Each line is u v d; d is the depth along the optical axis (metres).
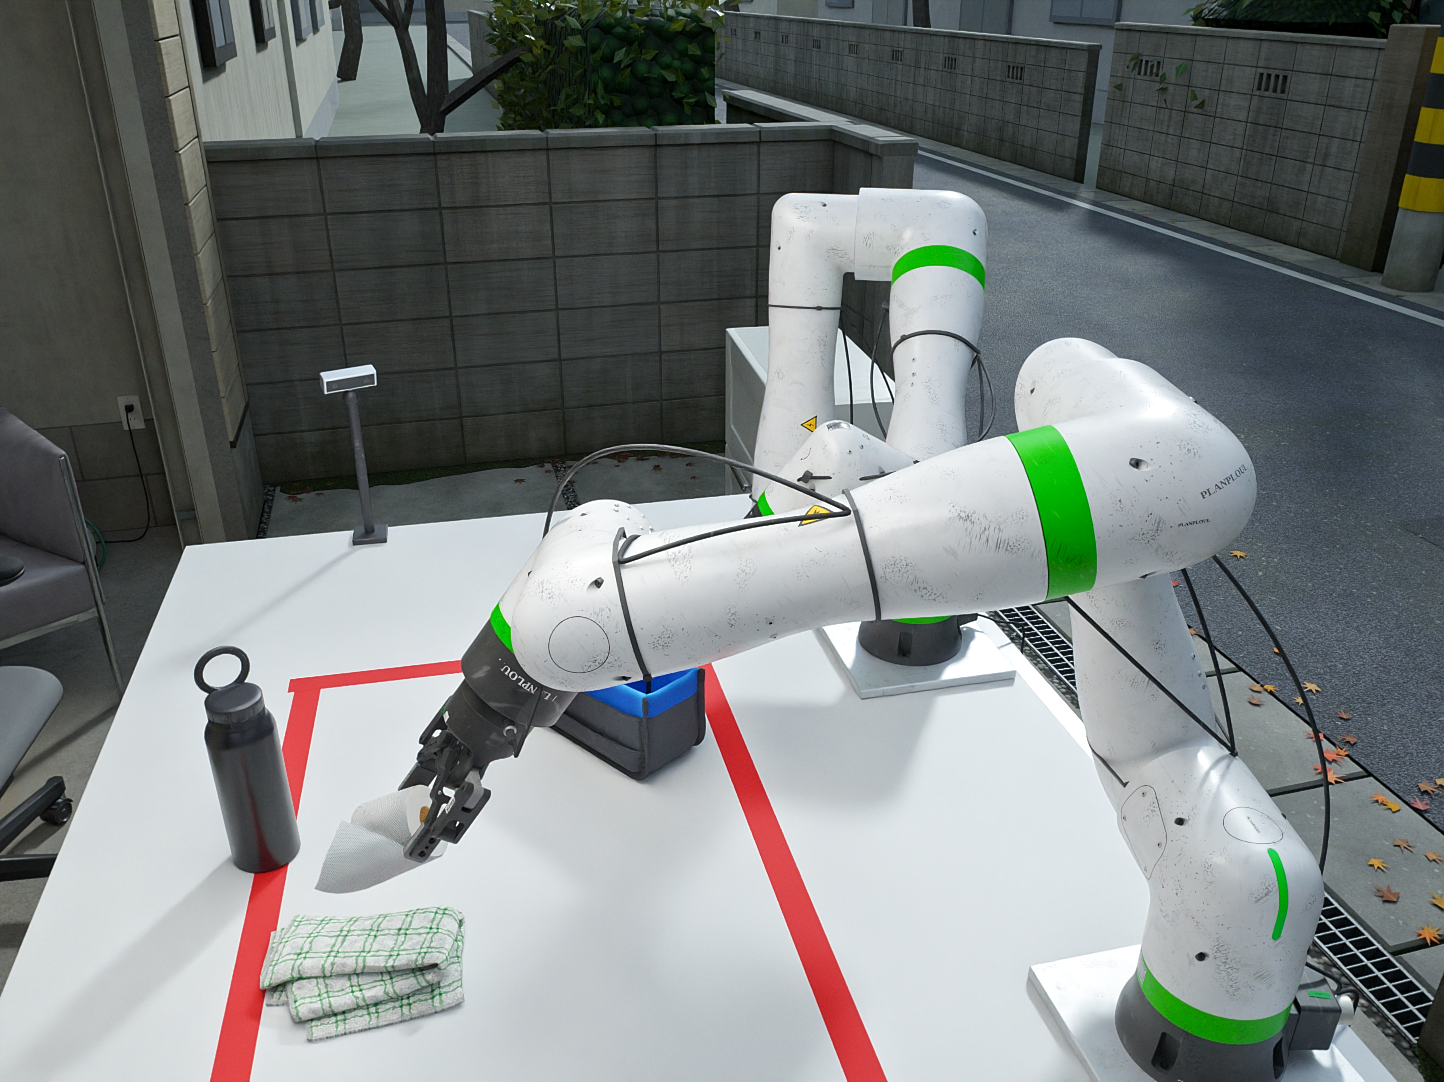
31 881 2.469
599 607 0.808
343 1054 1.090
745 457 3.468
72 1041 1.099
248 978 1.173
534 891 1.290
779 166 4.440
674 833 1.380
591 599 0.810
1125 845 1.360
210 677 1.684
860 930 1.238
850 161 4.311
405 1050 1.095
